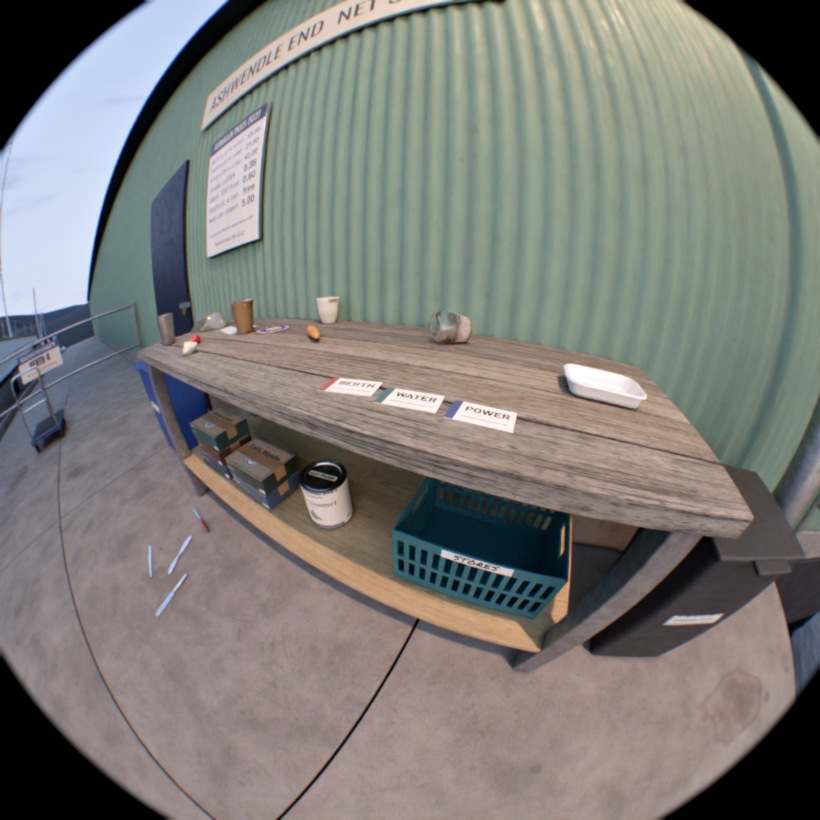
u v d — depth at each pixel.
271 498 0.835
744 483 0.348
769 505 0.252
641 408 0.387
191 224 1.235
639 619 0.391
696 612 0.287
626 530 0.839
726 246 0.351
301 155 0.780
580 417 0.355
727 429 0.539
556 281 0.675
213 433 0.879
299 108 0.673
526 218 0.623
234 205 0.981
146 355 0.698
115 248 2.517
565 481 0.237
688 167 0.306
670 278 0.498
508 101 0.457
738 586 0.211
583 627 0.341
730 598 0.227
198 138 0.907
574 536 0.960
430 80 0.481
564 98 0.381
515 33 0.265
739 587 0.209
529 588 0.477
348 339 0.736
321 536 0.768
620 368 0.601
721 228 0.340
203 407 1.460
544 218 0.610
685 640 0.334
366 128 0.655
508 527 0.808
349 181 0.772
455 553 0.515
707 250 0.399
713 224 0.346
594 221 0.550
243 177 0.889
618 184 0.463
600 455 0.272
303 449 1.176
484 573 0.661
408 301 0.890
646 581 0.250
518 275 0.712
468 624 0.529
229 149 0.840
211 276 1.323
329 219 0.880
